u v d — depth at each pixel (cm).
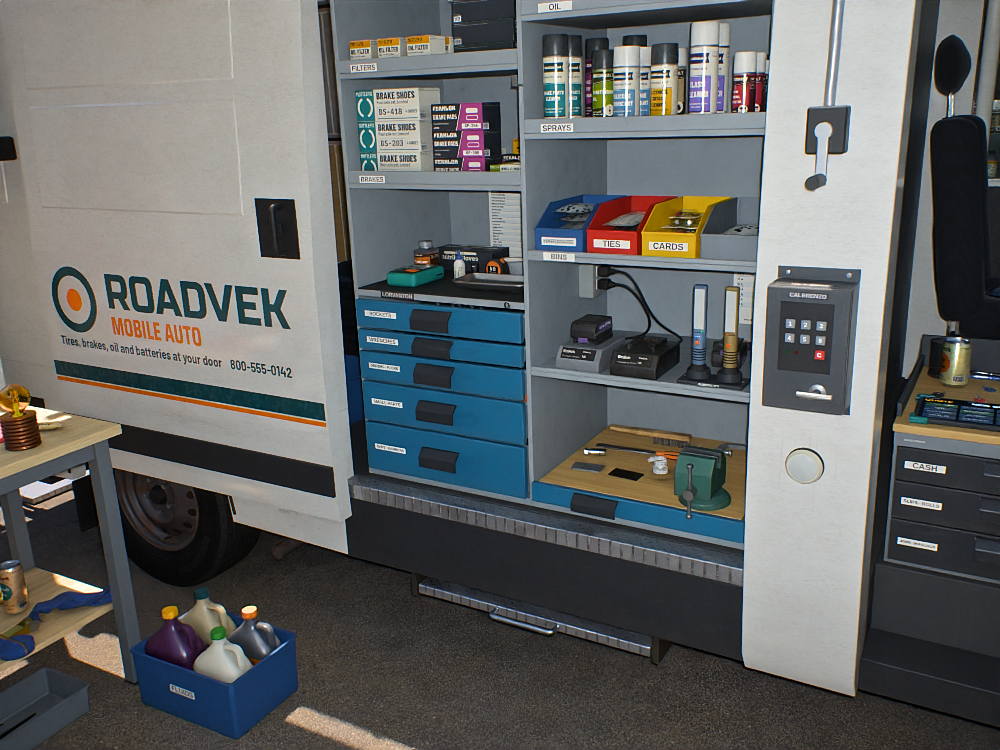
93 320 312.5
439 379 259.6
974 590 213.4
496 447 259.5
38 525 407.5
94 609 281.7
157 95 273.5
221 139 263.7
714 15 229.5
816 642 212.2
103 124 287.1
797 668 217.0
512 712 270.0
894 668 212.3
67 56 289.4
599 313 286.5
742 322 270.4
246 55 253.7
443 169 250.0
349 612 326.8
